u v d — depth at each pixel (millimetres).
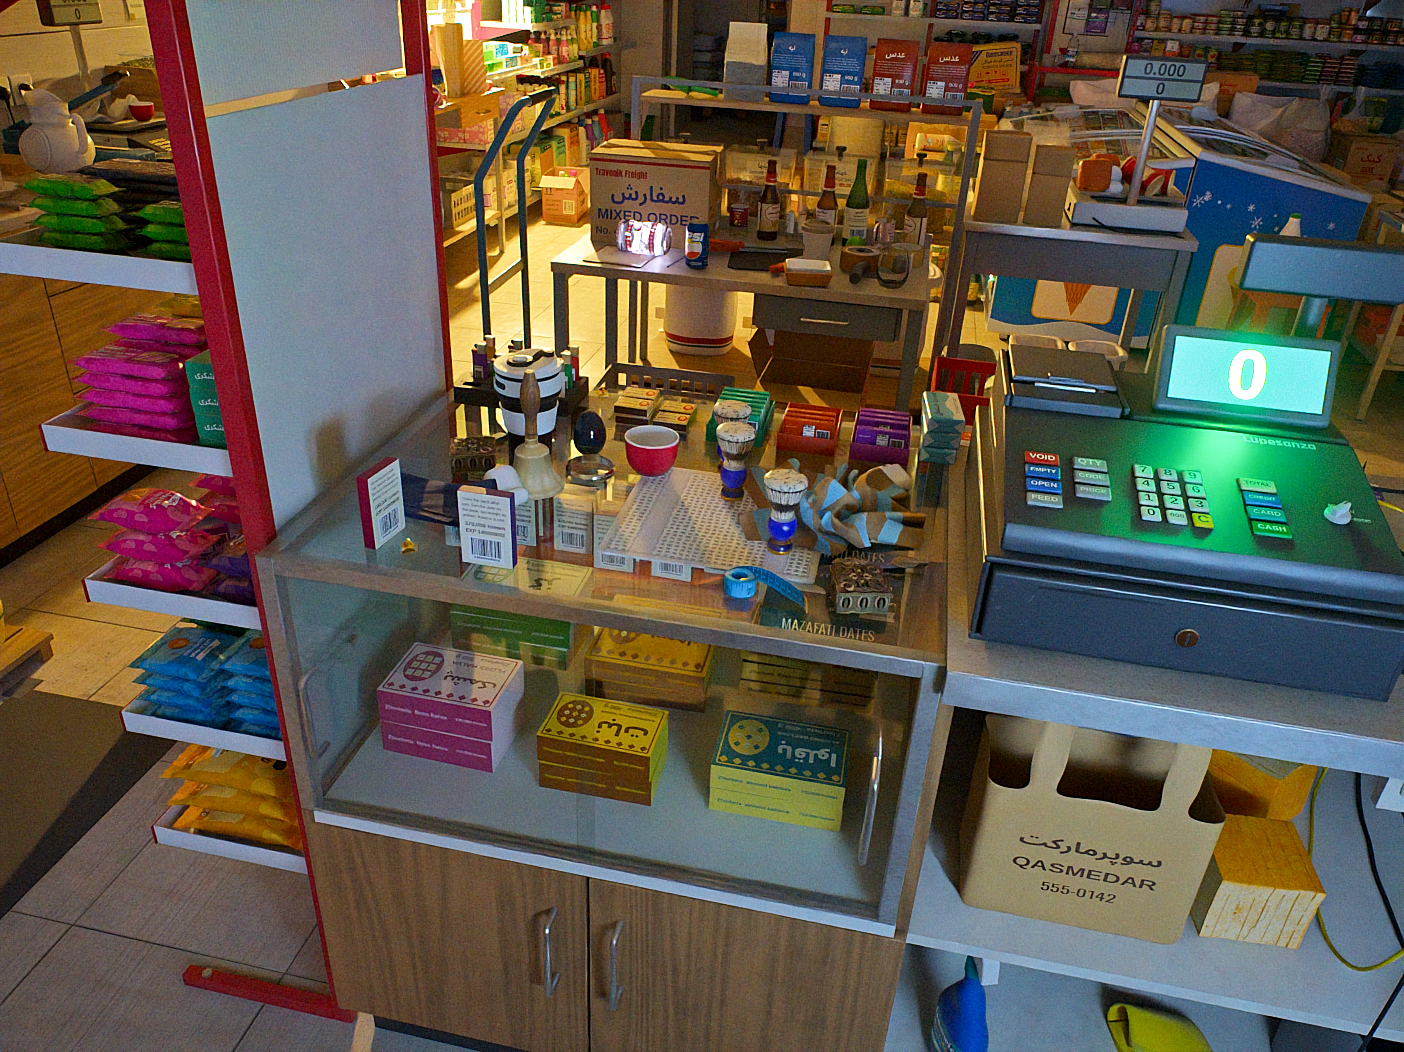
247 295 1152
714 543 1266
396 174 1440
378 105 1368
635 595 2571
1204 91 6719
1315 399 1184
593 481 1395
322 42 1272
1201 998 1266
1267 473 1124
